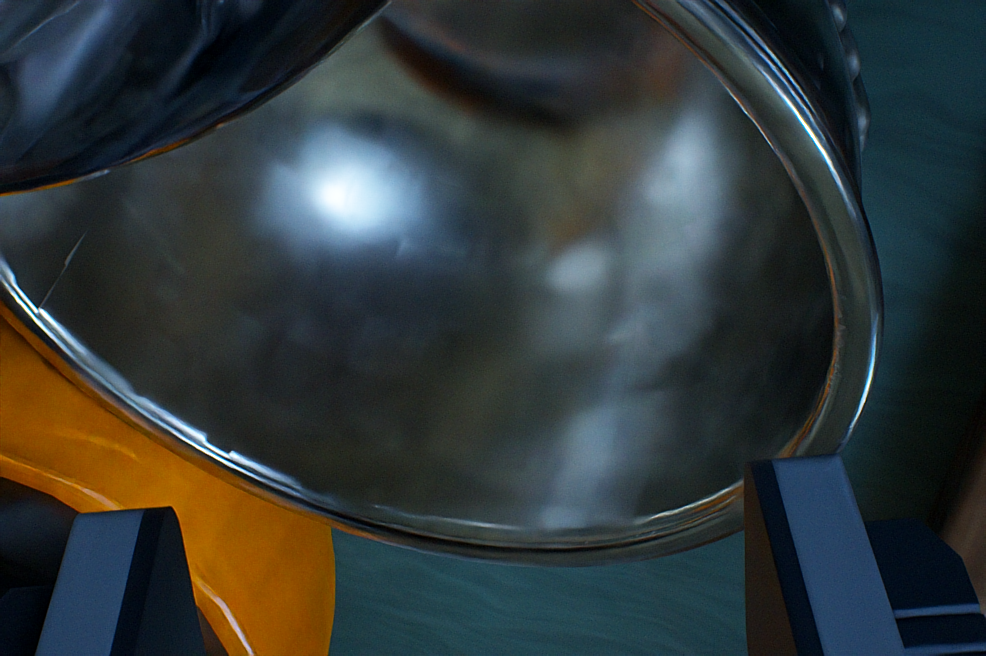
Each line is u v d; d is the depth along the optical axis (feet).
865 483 1.164
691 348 0.848
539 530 0.839
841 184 0.615
